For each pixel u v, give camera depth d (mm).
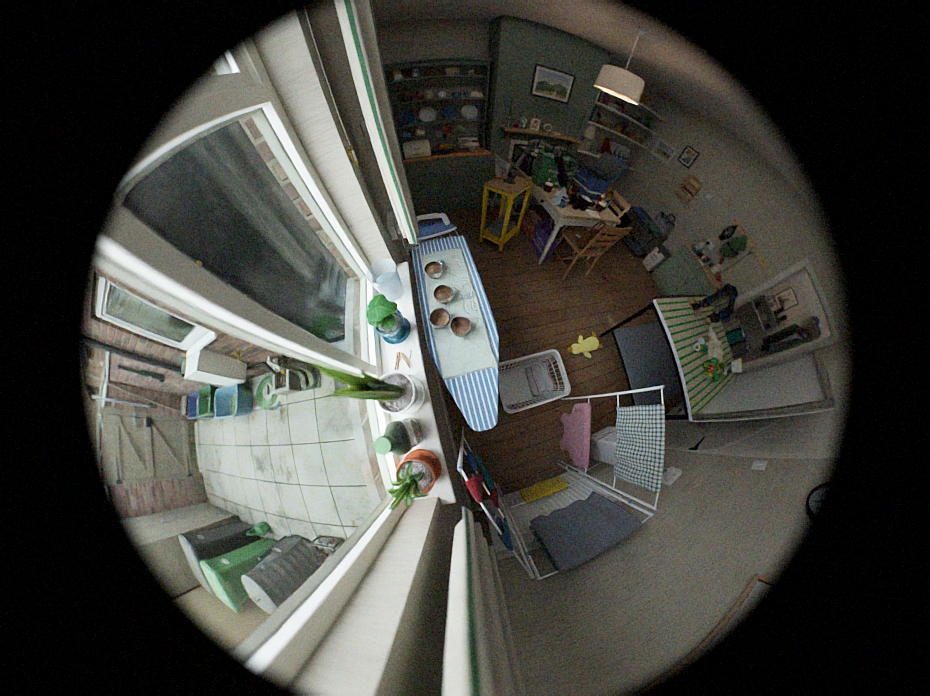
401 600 134
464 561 208
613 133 1216
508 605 333
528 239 2112
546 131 1241
